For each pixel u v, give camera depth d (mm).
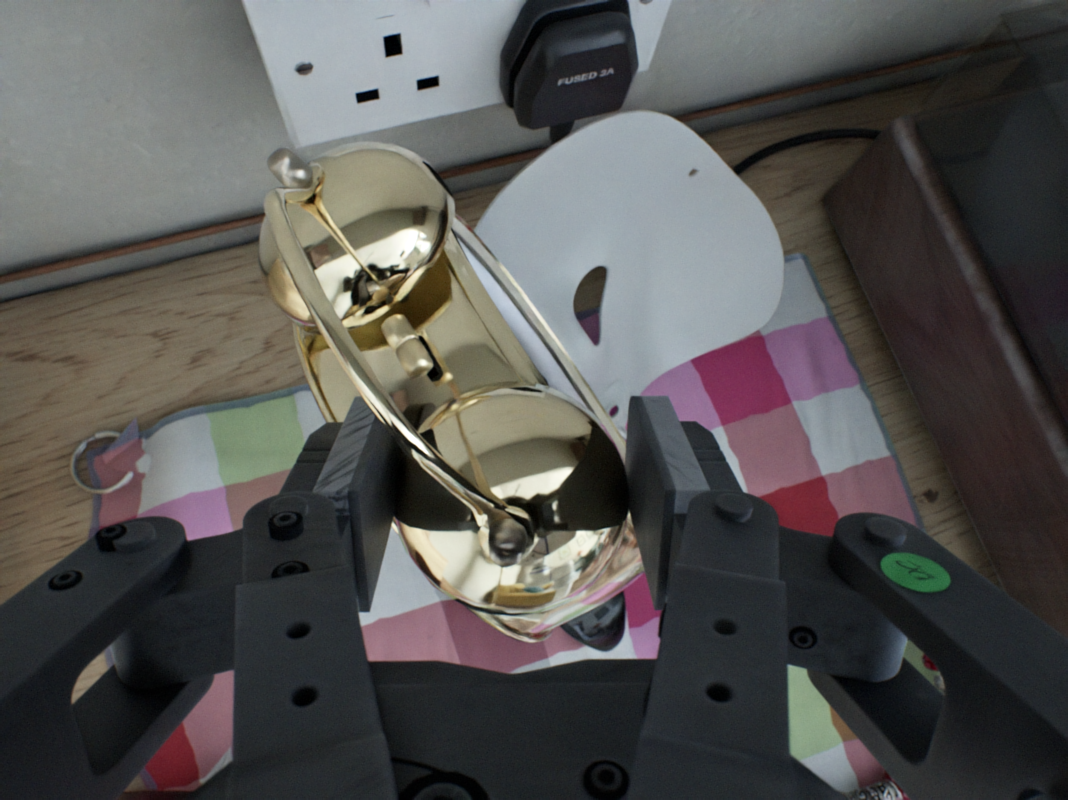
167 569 97
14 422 366
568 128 307
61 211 338
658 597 121
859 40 410
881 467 396
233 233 395
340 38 247
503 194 312
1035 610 350
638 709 76
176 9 260
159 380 378
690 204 364
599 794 67
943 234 340
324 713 67
